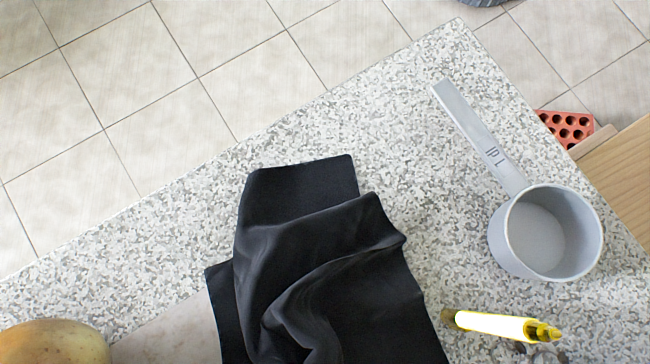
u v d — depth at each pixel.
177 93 1.332
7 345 0.254
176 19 1.391
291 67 1.356
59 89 1.333
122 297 0.323
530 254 0.330
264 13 1.398
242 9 1.401
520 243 0.332
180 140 1.298
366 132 0.355
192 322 0.318
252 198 0.330
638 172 0.624
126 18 1.390
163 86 1.337
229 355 0.309
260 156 0.349
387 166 0.348
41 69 1.347
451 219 0.339
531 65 1.363
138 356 0.313
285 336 0.300
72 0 1.404
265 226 0.320
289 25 1.389
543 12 1.406
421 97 0.362
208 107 1.323
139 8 1.398
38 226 1.236
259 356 0.288
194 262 0.330
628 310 0.324
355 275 0.324
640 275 0.330
